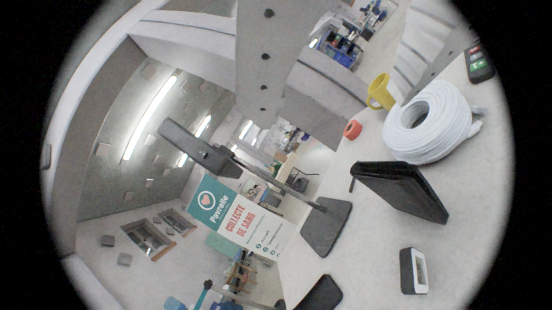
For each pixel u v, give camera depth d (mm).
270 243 1505
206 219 1431
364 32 3535
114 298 615
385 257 137
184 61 861
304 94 681
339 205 324
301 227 450
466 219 58
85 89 480
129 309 707
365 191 270
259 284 1896
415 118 180
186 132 223
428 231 98
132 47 728
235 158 349
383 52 1966
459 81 91
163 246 2696
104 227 1445
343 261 208
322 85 692
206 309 1644
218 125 5967
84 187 1069
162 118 2657
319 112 757
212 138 5938
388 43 1830
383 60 1855
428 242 91
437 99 107
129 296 877
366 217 225
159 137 2870
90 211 1236
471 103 73
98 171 1347
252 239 1483
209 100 4207
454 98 77
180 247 2914
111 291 703
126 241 1709
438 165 119
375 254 157
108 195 1703
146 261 1738
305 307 190
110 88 757
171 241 2900
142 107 1915
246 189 14956
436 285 53
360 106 712
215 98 4472
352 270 175
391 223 163
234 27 675
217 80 989
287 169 2333
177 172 4553
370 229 199
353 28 7536
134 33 575
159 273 1733
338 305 143
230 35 664
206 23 657
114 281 867
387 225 169
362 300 119
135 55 826
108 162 1549
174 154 3895
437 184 112
